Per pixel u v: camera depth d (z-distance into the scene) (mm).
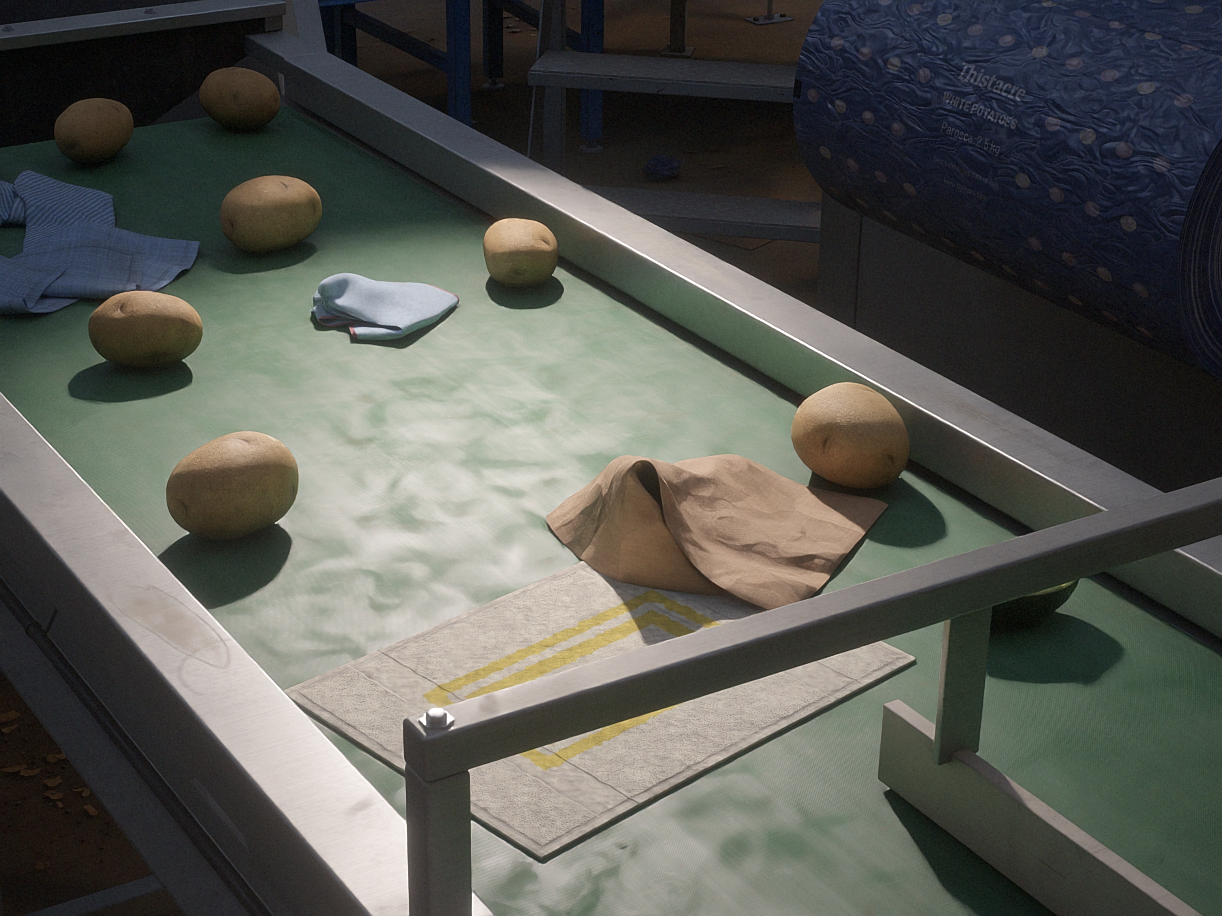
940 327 3779
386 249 2221
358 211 2323
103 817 2807
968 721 1302
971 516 1708
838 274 3984
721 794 1365
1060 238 2857
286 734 1325
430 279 2148
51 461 1656
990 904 1269
